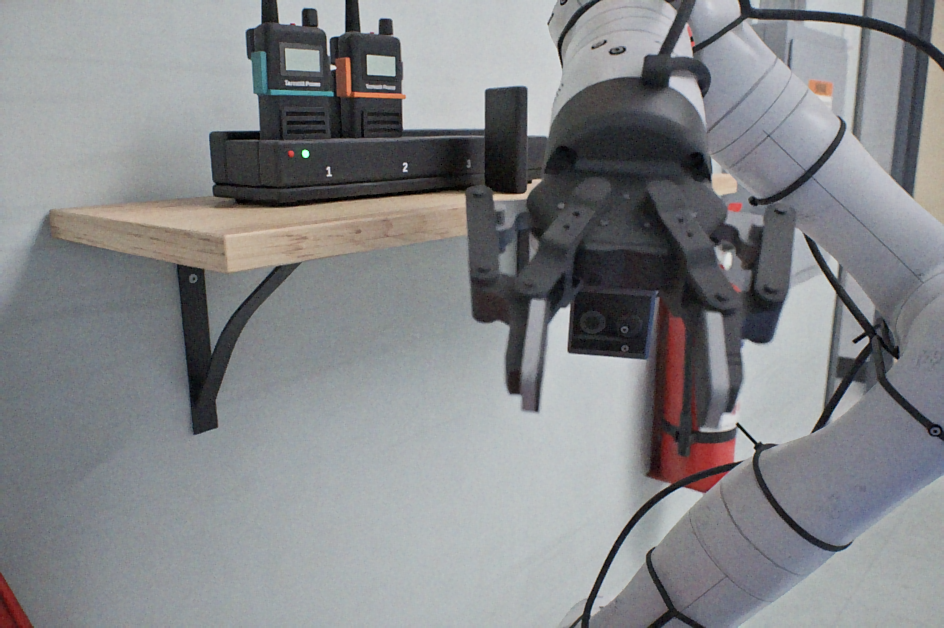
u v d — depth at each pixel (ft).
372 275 2.734
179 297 2.184
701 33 1.468
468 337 3.190
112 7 1.921
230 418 2.374
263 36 1.833
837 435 1.660
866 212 1.607
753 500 1.798
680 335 4.255
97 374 2.036
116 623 2.179
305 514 2.662
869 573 6.181
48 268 1.901
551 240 0.978
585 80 1.163
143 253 1.582
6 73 1.762
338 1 2.445
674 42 1.110
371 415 2.833
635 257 0.999
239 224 1.524
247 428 2.427
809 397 7.069
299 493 2.628
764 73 1.500
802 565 1.780
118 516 2.139
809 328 6.749
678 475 4.414
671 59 1.097
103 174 1.970
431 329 3.011
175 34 2.057
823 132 1.510
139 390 2.133
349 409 2.746
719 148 1.577
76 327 1.976
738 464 2.054
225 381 2.341
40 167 1.851
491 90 2.205
